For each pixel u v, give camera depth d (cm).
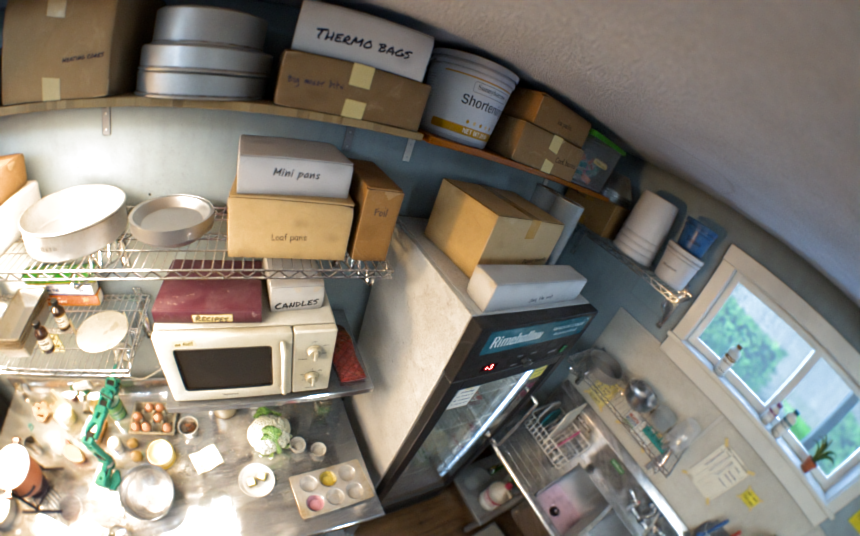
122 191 60.5
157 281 88.2
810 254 54.6
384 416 121.1
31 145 41.7
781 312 79.2
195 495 83.6
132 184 67.4
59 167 50.8
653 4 17.3
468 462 156.2
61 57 24.8
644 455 126.2
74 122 47.5
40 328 48.4
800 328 70.8
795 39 8.3
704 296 106.8
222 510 83.9
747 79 17.8
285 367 76.9
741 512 73.9
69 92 29.5
